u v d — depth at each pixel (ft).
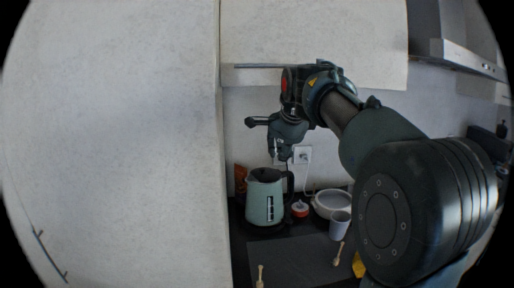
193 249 1.459
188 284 1.585
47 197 1.208
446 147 0.388
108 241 1.376
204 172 1.287
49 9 0.837
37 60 0.924
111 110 1.113
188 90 1.142
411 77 3.350
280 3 1.763
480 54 2.659
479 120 3.986
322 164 3.607
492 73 1.791
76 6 0.885
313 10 1.808
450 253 0.291
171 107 1.156
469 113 3.838
